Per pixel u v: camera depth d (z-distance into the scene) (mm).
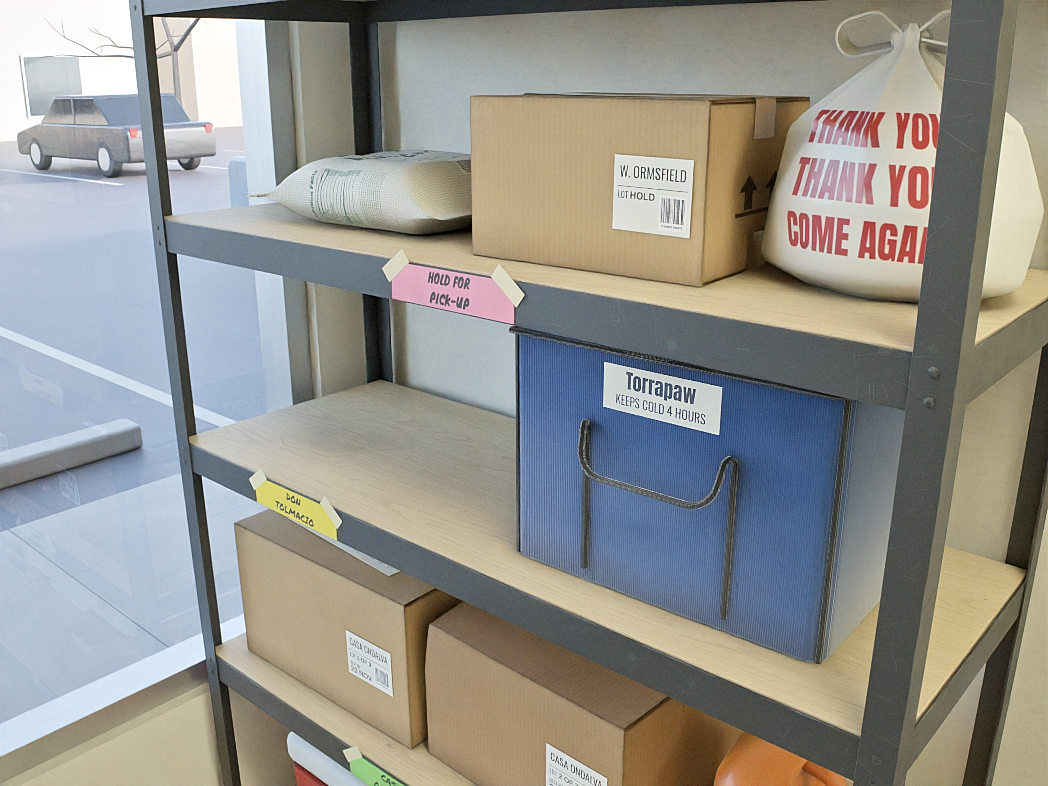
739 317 847
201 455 1544
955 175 691
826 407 887
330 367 1852
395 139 1750
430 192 1217
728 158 952
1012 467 1169
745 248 1020
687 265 962
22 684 2630
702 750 1302
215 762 1834
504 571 1158
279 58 1656
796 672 957
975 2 654
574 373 1067
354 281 1180
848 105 883
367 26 1681
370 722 1504
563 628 1083
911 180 834
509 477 1427
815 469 910
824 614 945
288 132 1701
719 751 1344
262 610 1637
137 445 4636
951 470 768
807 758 905
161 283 1492
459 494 1370
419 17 1591
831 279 908
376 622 1426
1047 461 1109
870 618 1051
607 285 973
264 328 1836
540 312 993
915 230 840
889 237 856
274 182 1705
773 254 977
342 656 1510
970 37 662
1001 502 1188
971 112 674
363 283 1170
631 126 962
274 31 1637
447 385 1816
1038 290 956
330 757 1507
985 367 794
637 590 1086
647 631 1031
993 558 1211
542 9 1424
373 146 1745
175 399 1551
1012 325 834
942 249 710
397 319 1866
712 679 959
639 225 984
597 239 1021
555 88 1488
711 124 913
